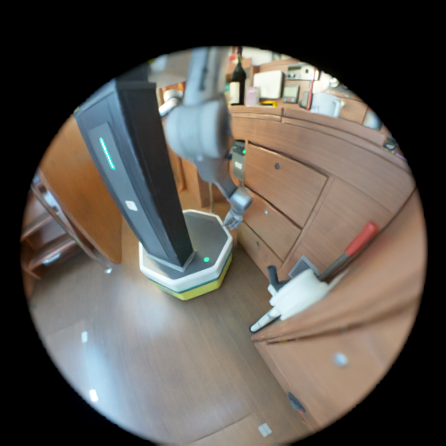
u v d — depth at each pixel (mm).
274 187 483
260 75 561
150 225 443
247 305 782
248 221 753
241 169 935
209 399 484
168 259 616
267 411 437
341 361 129
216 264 660
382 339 81
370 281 96
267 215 589
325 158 275
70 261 975
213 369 575
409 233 60
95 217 746
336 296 141
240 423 408
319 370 183
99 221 791
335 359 137
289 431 358
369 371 91
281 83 521
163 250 556
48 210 438
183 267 630
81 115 183
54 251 743
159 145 294
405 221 93
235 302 795
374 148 166
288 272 611
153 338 659
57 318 646
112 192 385
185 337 672
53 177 376
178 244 540
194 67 137
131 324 698
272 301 347
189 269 643
